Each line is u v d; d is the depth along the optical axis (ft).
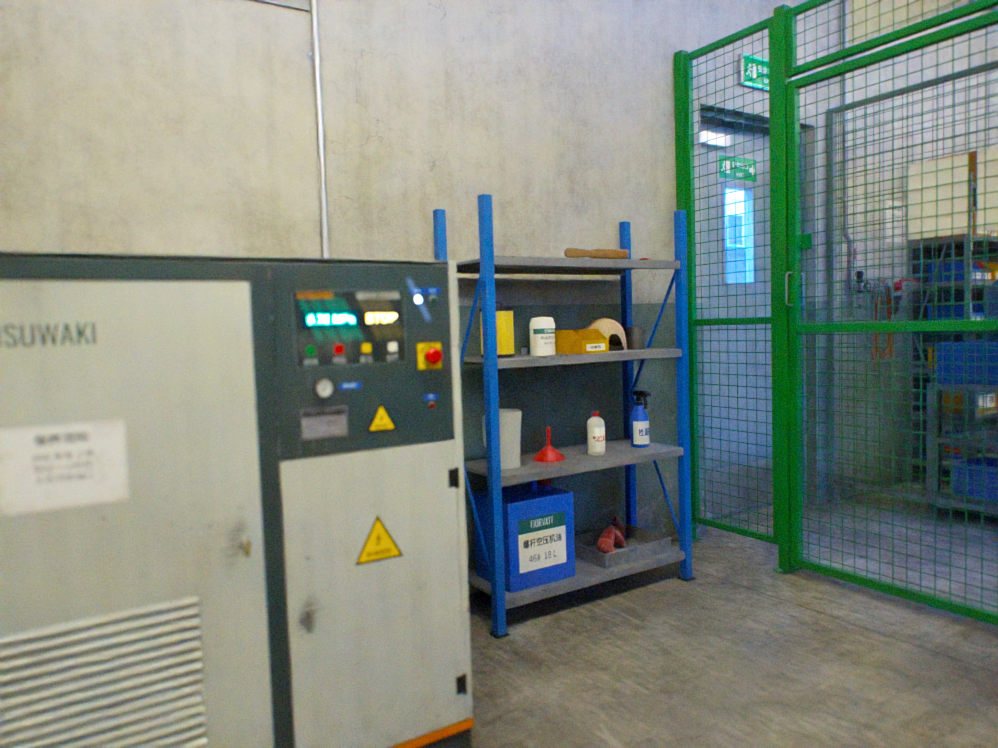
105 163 7.159
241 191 7.857
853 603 8.873
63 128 6.961
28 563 4.209
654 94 11.030
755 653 7.636
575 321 10.369
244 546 4.808
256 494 4.890
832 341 13.472
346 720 5.293
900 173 14.694
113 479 4.426
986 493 11.913
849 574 9.283
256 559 4.905
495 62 9.509
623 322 10.570
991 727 6.140
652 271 11.136
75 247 7.048
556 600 9.283
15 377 4.145
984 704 6.502
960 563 10.157
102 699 4.436
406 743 5.557
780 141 9.708
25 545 4.198
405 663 5.533
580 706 6.693
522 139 9.777
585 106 10.330
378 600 5.396
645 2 10.868
